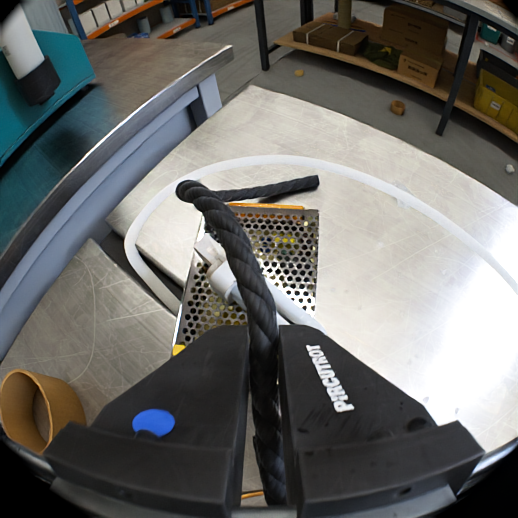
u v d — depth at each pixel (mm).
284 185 284
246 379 92
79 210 392
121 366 218
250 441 183
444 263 238
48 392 166
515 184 1164
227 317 199
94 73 395
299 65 1794
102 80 408
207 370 80
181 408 61
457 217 261
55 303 252
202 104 461
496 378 175
